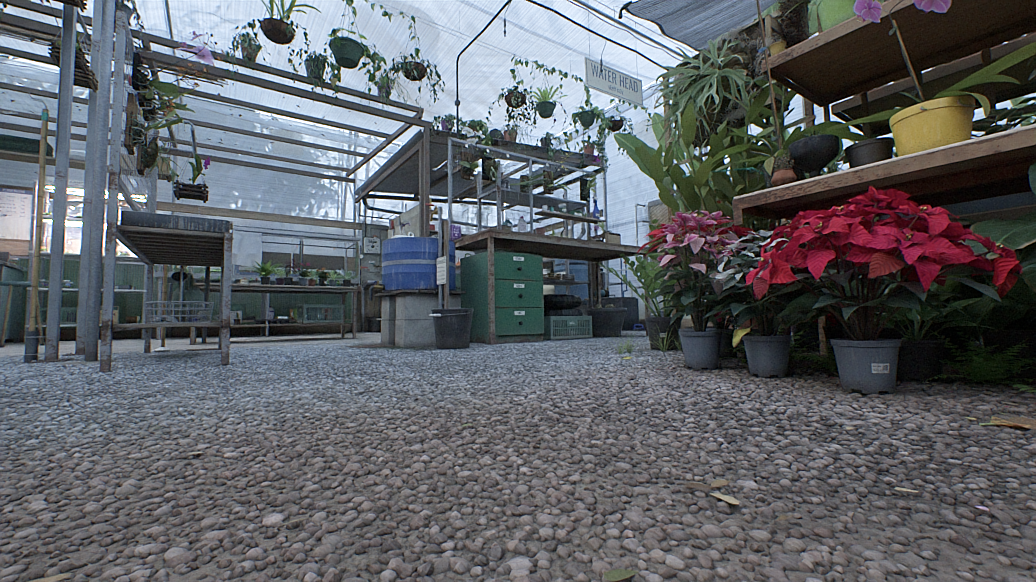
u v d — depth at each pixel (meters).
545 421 0.808
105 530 0.401
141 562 0.346
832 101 1.993
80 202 5.591
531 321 3.449
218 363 2.040
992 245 0.867
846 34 1.564
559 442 0.671
